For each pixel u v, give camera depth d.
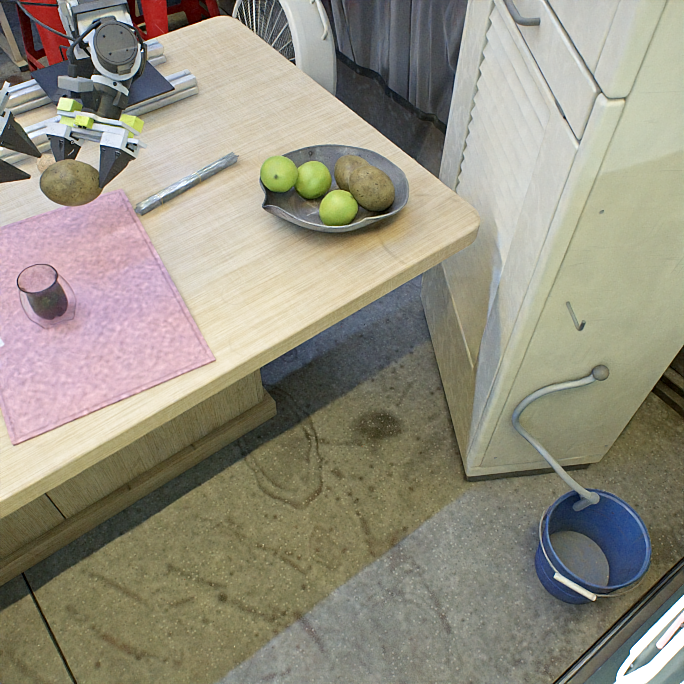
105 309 1.130
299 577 1.621
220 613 1.569
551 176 1.023
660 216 1.027
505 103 1.219
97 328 1.106
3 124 0.956
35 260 1.193
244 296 1.157
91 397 1.028
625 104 0.856
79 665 1.499
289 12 1.969
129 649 1.520
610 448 1.840
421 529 1.696
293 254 1.217
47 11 2.361
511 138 1.187
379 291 1.195
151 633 1.541
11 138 0.979
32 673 1.488
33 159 1.360
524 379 1.362
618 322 1.241
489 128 1.304
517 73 1.131
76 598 1.584
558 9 0.949
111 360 1.069
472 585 1.616
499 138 1.245
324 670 1.501
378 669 1.504
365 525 1.700
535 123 1.087
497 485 1.770
